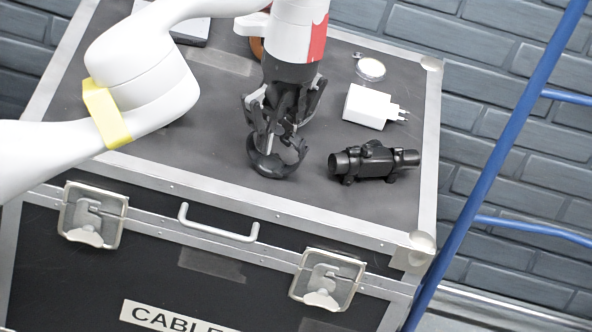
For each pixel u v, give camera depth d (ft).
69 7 6.428
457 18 6.169
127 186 4.900
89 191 4.933
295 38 4.510
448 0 6.091
